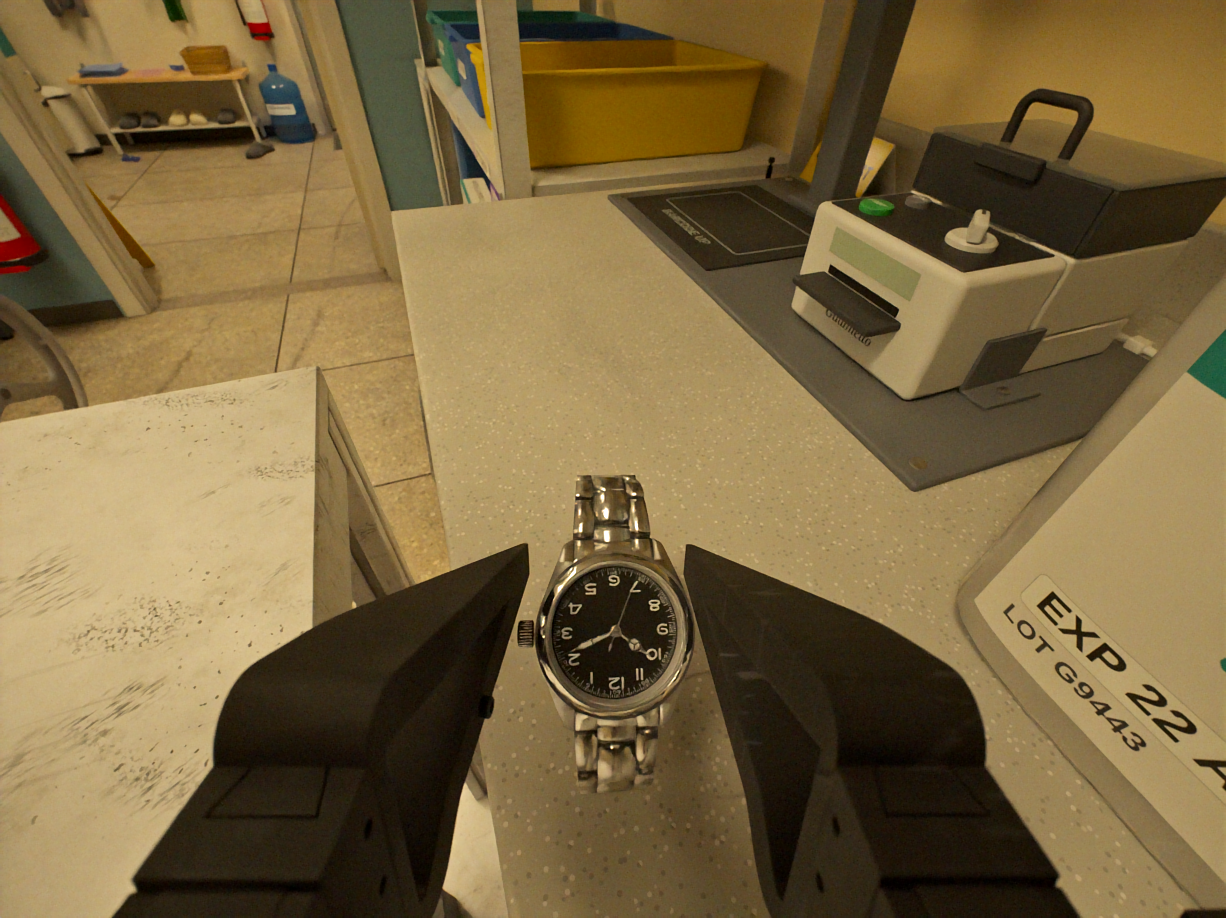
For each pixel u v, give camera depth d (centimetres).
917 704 6.7
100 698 17.5
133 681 17.9
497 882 74.1
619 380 35.9
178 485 24.4
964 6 55.4
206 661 18.5
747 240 52.4
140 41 359.8
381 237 225.4
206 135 402.2
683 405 34.1
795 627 8.5
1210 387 13.1
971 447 30.9
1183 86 41.6
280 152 384.5
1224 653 13.7
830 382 35.3
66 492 24.0
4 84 162.3
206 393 29.5
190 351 194.9
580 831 17.4
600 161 72.8
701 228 54.4
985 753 6.6
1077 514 16.7
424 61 128.9
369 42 184.6
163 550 21.8
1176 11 41.1
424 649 7.8
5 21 334.0
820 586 24.4
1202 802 15.0
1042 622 18.3
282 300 224.5
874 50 47.9
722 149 78.0
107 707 17.3
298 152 385.6
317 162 368.9
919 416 32.9
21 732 16.7
